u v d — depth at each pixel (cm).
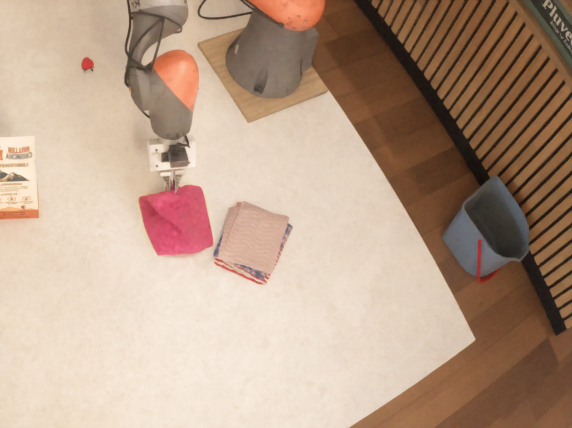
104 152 195.6
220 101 203.2
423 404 246.3
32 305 177.8
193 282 180.8
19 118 199.6
